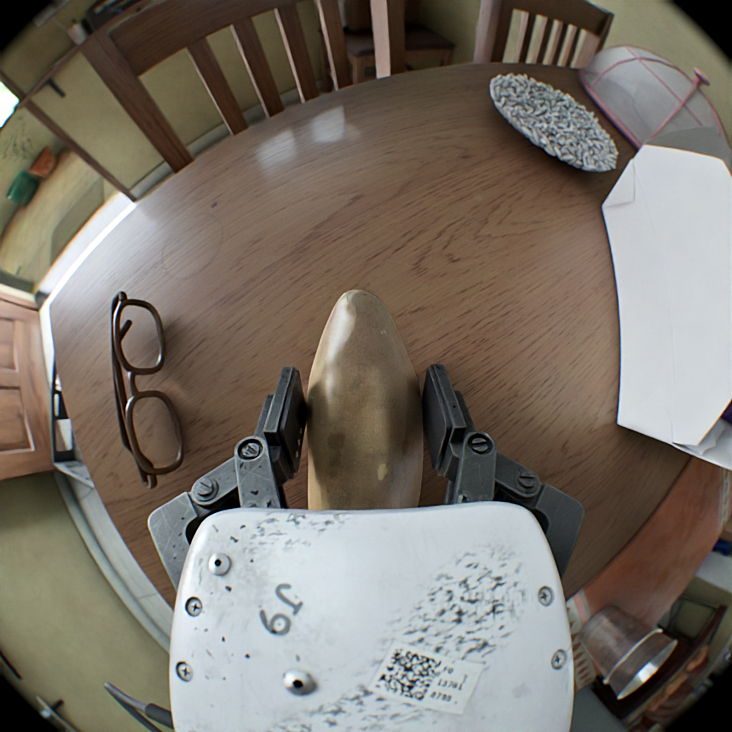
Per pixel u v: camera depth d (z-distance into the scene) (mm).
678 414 98
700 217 68
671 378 108
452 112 195
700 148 63
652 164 97
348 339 123
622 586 143
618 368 169
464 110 195
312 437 128
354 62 644
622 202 147
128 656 516
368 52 601
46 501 700
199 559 53
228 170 192
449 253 179
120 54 92
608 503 158
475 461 86
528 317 174
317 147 191
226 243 184
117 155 748
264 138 195
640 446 161
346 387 121
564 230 181
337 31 213
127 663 475
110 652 451
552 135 164
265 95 270
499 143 190
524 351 172
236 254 183
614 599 142
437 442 110
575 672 129
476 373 171
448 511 67
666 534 146
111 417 173
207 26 129
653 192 107
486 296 176
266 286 180
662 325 119
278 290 179
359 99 198
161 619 828
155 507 166
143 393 149
